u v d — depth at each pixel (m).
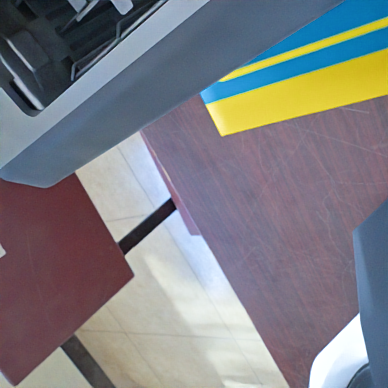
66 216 0.715
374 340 0.072
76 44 0.194
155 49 0.129
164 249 1.750
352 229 0.364
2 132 0.182
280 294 0.443
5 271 0.663
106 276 0.769
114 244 0.773
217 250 0.447
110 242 0.768
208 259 1.670
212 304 1.811
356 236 0.081
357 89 0.299
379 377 0.070
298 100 0.322
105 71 0.142
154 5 0.156
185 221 0.856
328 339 0.448
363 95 0.300
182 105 0.369
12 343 0.677
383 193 0.334
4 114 0.175
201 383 2.199
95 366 2.575
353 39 0.283
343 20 0.280
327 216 0.367
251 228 0.411
